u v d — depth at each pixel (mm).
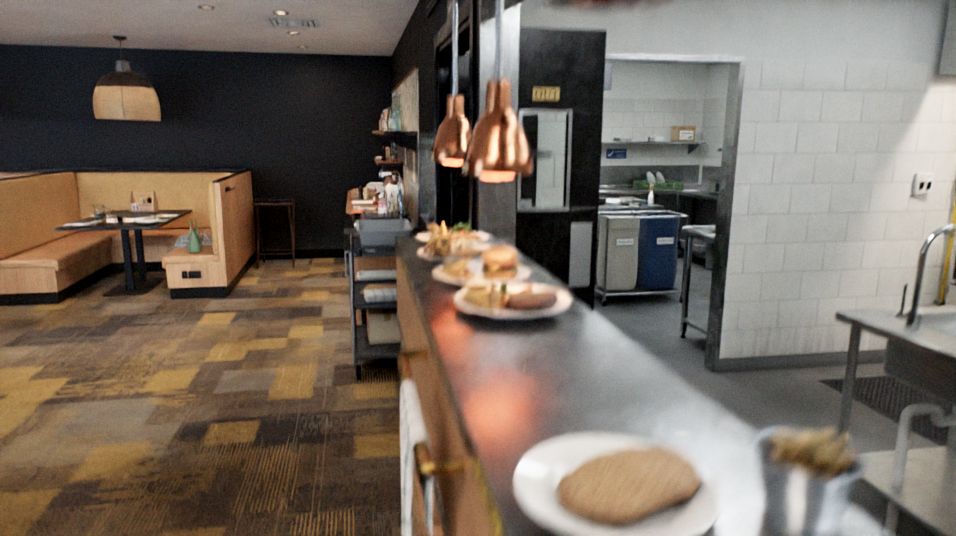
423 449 1034
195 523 2800
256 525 2784
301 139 8255
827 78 4275
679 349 5048
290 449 3441
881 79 4343
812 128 4328
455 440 1093
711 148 8946
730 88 4265
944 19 4334
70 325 5607
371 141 8411
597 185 2946
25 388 4252
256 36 6621
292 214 8163
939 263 4715
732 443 895
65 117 7744
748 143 4270
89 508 2914
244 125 8104
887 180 4505
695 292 6843
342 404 4005
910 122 4445
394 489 3061
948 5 4318
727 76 8520
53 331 5441
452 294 1699
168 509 2903
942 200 4613
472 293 1525
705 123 9079
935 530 2431
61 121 7745
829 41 4224
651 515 713
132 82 6680
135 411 3905
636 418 970
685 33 4047
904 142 4468
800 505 686
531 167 1579
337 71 8166
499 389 1075
